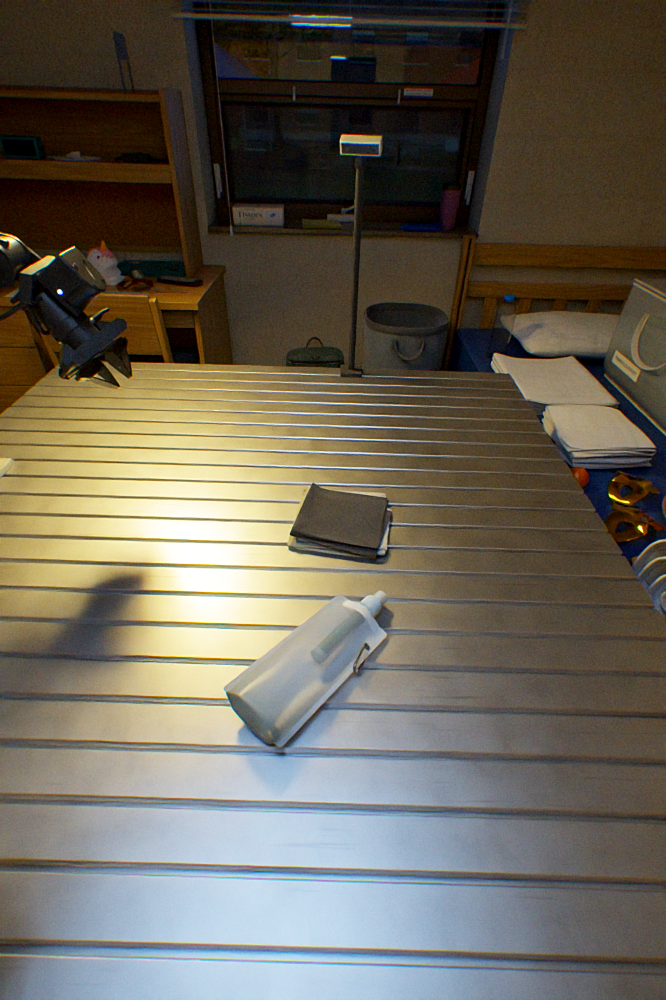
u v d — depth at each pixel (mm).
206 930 450
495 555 845
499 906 468
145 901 465
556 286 2336
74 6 1813
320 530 866
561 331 2050
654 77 1922
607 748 588
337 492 966
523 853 502
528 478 1029
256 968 431
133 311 1785
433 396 1325
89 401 1259
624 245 2279
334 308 2460
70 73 1926
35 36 1863
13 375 2064
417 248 2292
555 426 1520
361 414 1233
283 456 1075
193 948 449
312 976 427
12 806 526
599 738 597
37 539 853
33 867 495
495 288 2343
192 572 800
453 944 446
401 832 514
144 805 541
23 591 760
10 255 716
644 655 692
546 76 1922
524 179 2125
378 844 505
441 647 696
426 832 515
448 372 1450
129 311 1786
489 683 653
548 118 1999
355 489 986
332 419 1210
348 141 1089
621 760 584
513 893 476
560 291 2349
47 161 1883
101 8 1816
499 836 513
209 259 2326
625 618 743
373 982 425
